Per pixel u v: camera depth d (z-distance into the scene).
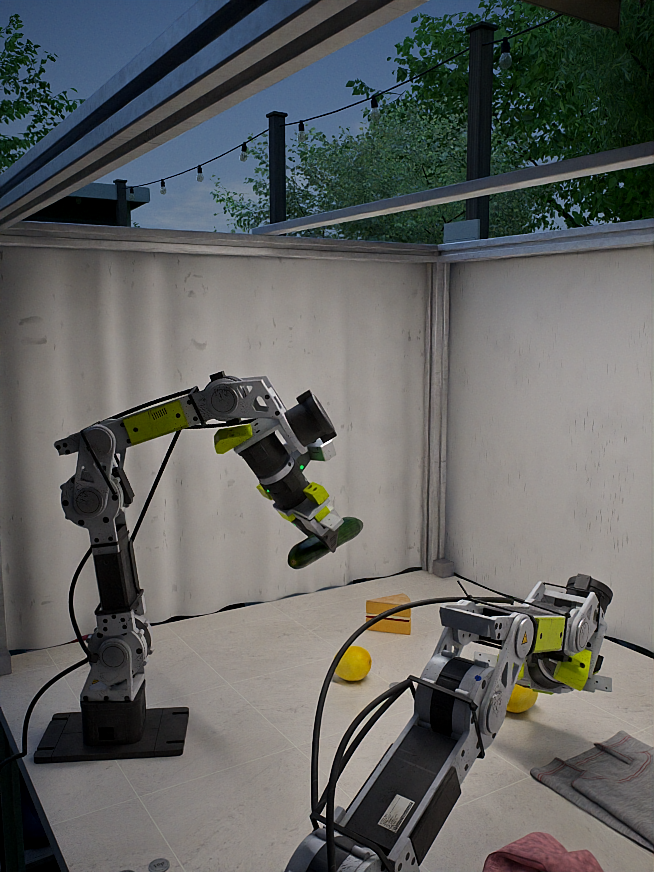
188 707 1.286
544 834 0.941
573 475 1.614
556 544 1.670
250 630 1.602
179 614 1.681
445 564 1.917
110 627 1.129
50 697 1.321
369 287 1.816
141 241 1.474
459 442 1.916
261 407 1.152
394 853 0.667
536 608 0.996
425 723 0.797
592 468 1.563
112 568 1.118
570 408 1.607
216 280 1.621
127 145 0.606
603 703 1.296
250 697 1.319
